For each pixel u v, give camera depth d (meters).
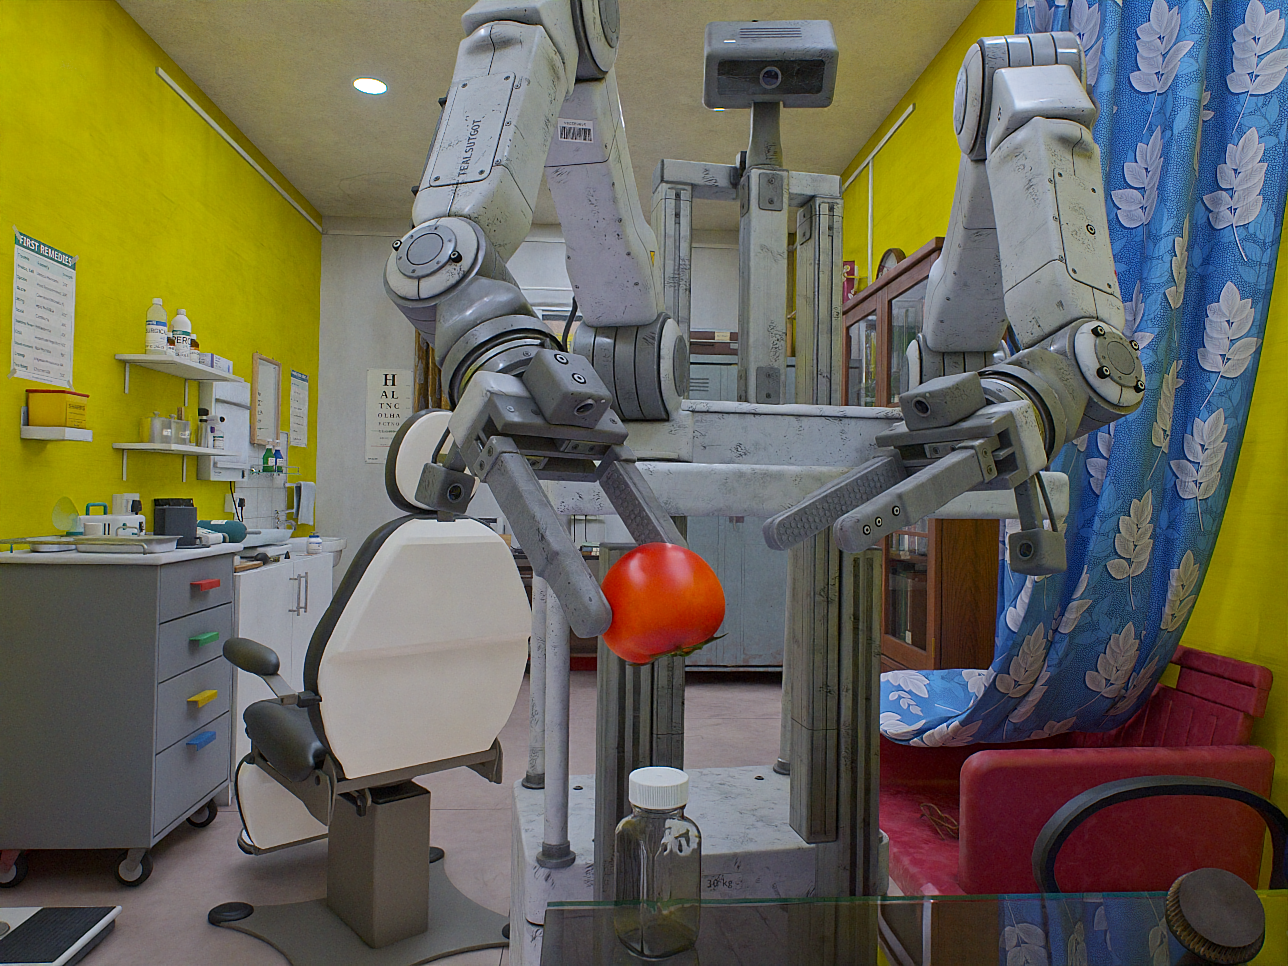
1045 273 0.569
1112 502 1.618
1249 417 1.689
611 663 1.036
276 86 3.613
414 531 1.917
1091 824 1.508
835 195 1.115
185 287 3.543
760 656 4.954
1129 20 1.621
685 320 1.061
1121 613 1.688
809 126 3.920
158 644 2.383
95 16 2.872
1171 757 1.526
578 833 1.236
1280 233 1.581
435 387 5.233
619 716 1.037
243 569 3.113
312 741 2.012
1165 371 1.608
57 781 2.342
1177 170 1.534
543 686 1.418
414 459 1.961
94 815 2.347
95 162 2.887
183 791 2.544
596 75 0.679
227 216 3.939
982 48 0.688
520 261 5.396
